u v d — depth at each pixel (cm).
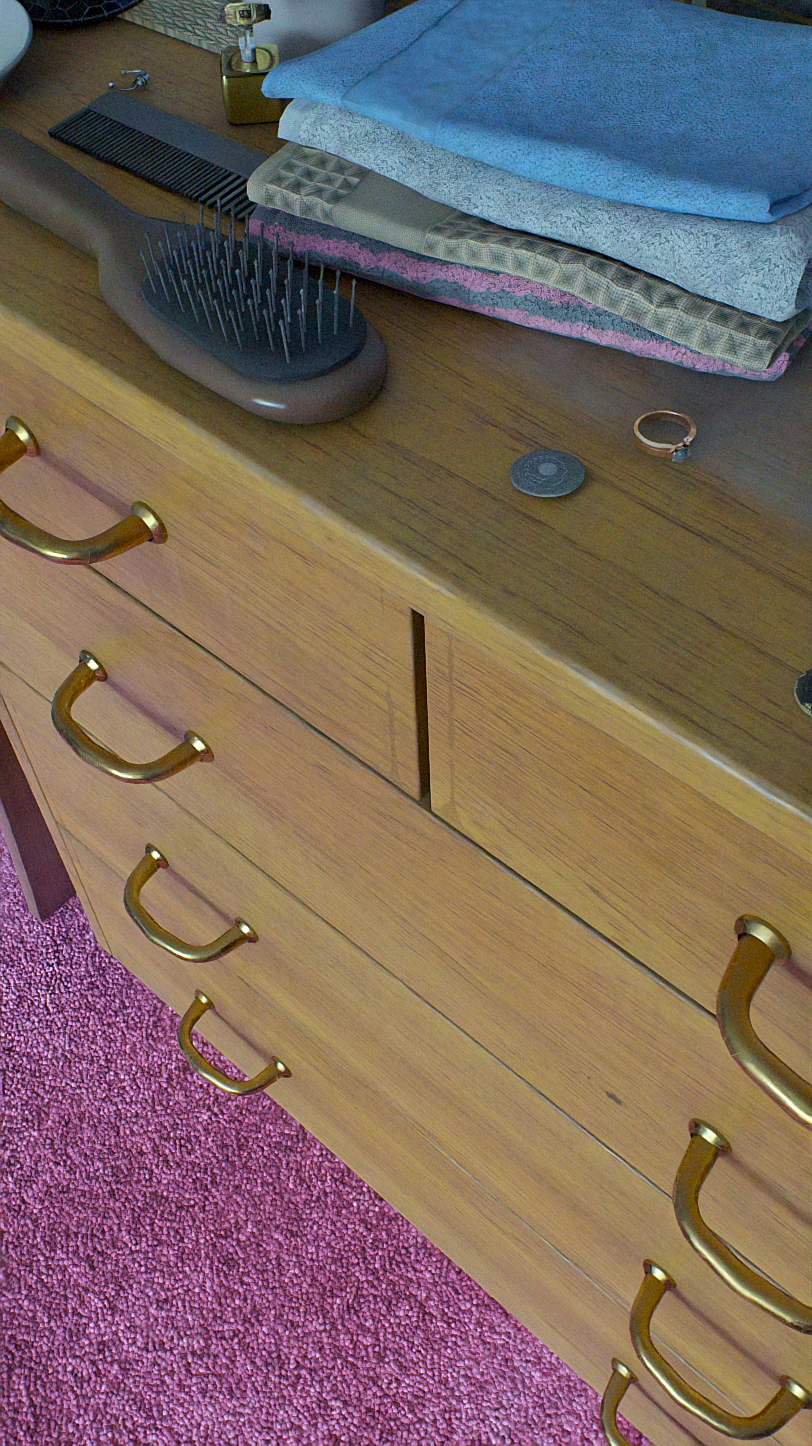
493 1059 72.7
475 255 49.8
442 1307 113.3
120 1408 109.9
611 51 54.1
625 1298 82.8
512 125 51.0
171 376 50.9
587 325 50.1
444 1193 96.6
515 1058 70.3
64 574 71.3
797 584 43.6
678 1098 59.7
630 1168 69.0
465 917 63.3
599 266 48.3
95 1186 120.3
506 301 50.7
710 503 45.9
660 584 43.8
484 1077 75.5
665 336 47.8
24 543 59.0
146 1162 121.4
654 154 49.6
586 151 48.9
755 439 47.7
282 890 79.3
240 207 56.5
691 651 42.1
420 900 65.8
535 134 50.1
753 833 43.3
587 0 56.6
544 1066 68.3
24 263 55.3
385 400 49.6
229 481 49.5
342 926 76.0
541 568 44.4
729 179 47.3
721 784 40.3
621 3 56.3
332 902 74.7
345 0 60.5
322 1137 112.1
